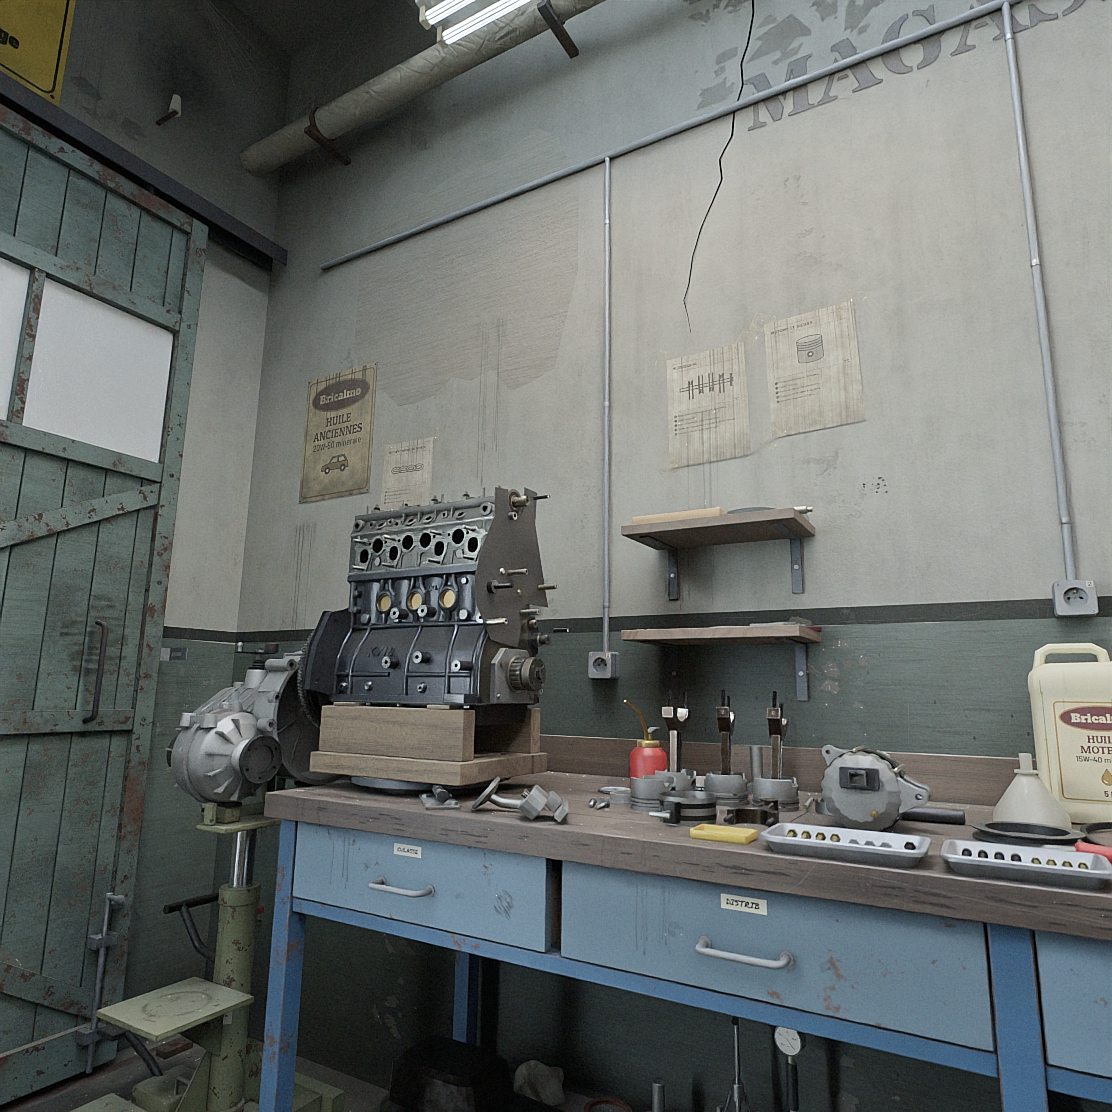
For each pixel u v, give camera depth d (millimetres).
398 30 2759
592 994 1764
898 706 1533
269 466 2718
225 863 2486
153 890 2327
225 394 2697
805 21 1905
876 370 1669
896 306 1670
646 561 1881
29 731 1971
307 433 2635
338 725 1529
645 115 2114
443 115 2553
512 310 2245
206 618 2561
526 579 1573
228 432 2696
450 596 1526
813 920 941
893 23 1781
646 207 2060
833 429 1696
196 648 2519
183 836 2426
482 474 2200
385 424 2445
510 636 1504
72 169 2201
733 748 1667
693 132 2022
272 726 1602
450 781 1343
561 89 2295
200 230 2537
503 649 1465
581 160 2207
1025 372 1516
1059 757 1232
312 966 2219
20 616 1993
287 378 2751
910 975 878
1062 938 812
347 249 2697
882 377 1660
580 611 1954
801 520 1553
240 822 1576
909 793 1080
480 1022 1903
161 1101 1615
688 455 1868
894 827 1161
